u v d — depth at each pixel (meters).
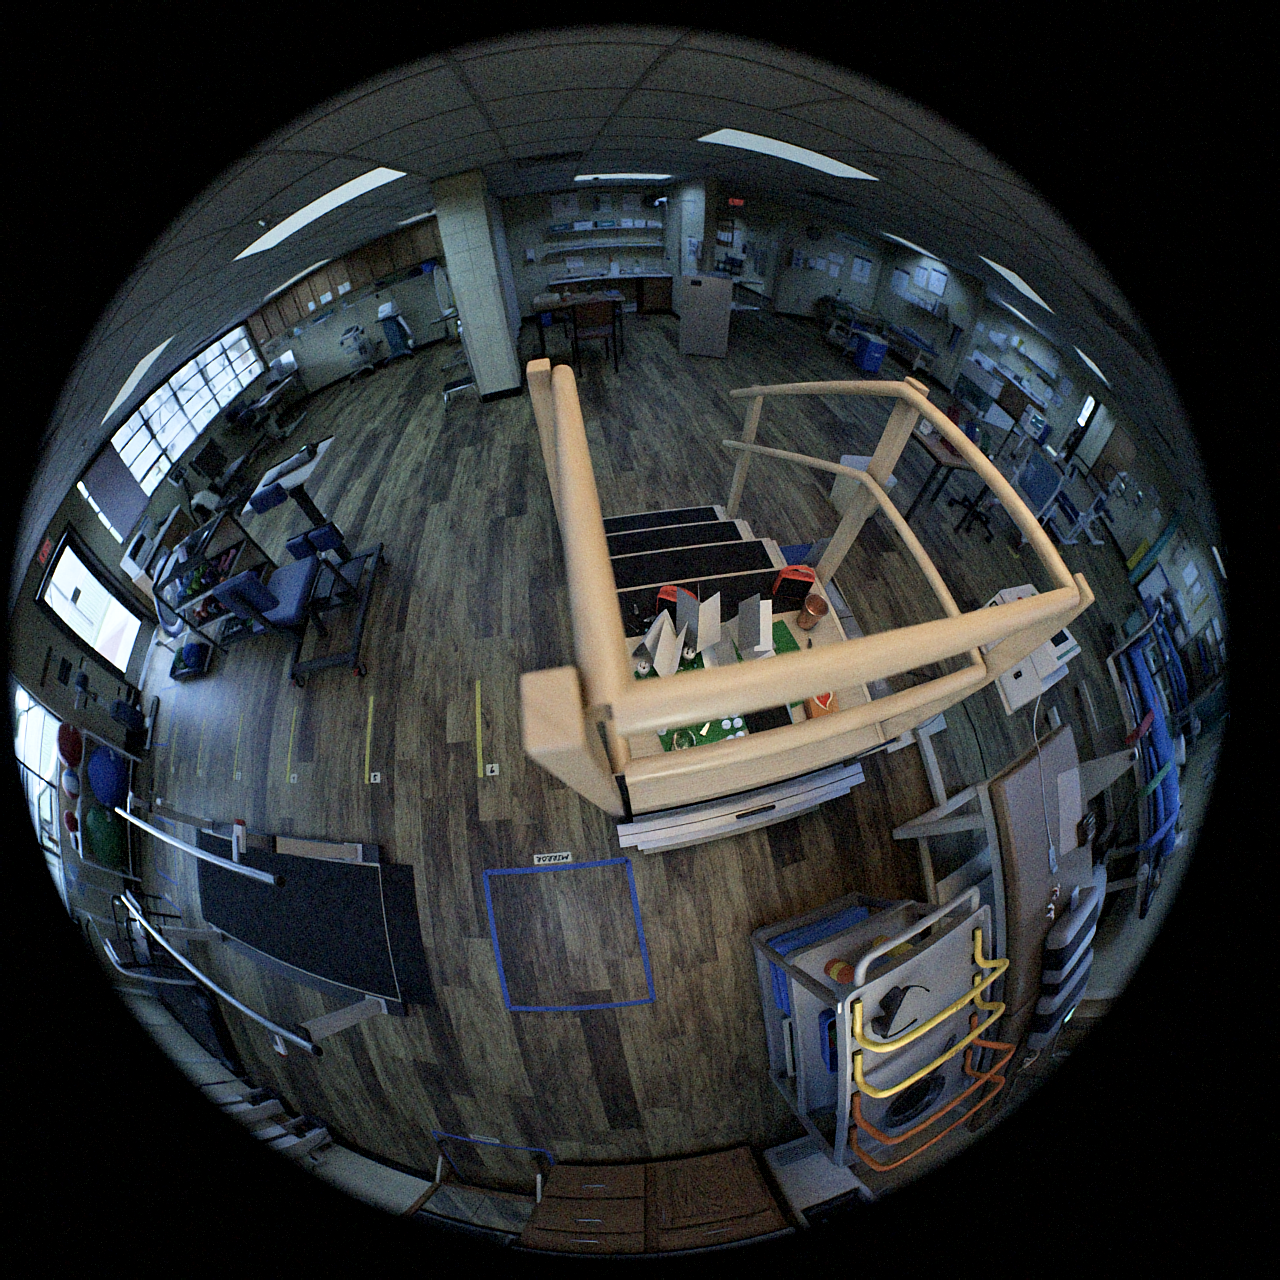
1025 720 1.468
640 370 3.437
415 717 1.716
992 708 1.545
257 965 0.904
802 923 1.071
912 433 1.743
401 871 1.337
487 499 2.453
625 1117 0.722
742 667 0.275
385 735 1.671
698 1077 0.844
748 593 1.251
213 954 0.805
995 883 0.654
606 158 1.377
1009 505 0.416
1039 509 1.816
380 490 2.661
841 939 0.747
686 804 1.201
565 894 1.327
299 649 1.800
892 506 0.790
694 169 1.684
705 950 1.182
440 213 1.416
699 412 2.930
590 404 3.054
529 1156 0.512
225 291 0.812
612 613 0.305
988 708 1.550
